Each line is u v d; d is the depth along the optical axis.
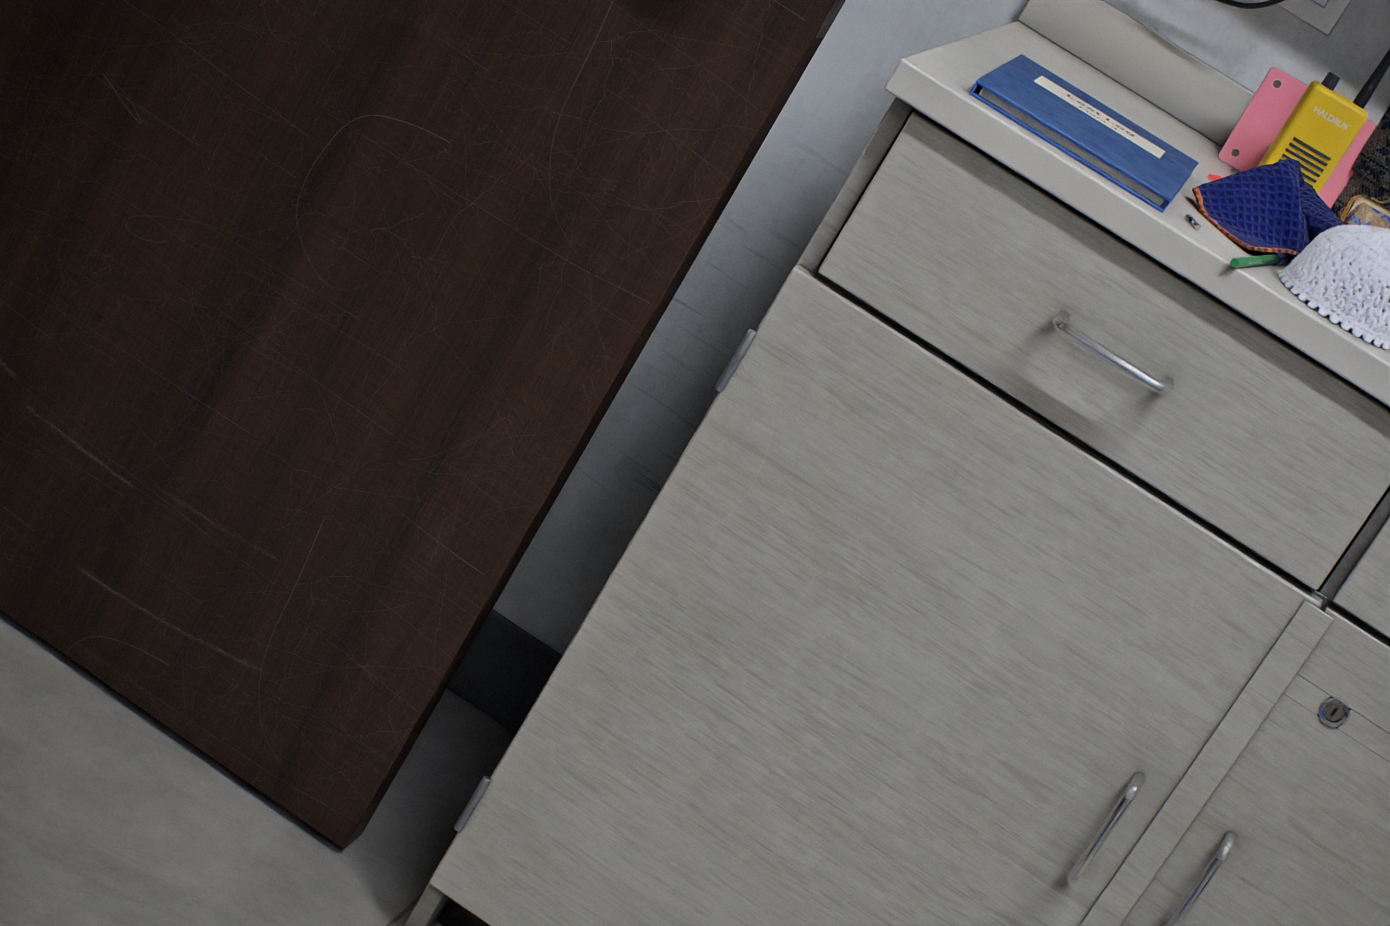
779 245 2.986
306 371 2.668
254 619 2.735
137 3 2.643
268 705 2.749
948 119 2.372
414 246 2.612
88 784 2.646
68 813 2.588
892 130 2.419
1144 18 2.833
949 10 2.886
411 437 2.650
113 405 2.733
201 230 2.670
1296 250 2.481
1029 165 2.360
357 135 2.606
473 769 3.053
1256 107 2.735
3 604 2.813
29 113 2.698
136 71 2.657
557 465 2.614
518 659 3.152
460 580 2.665
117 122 2.673
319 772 2.748
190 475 2.724
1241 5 2.724
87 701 2.772
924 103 2.374
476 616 2.668
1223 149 2.749
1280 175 2.482
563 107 2.545
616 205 2.549
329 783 2.747
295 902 2.654
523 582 3.145
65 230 2.711
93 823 2.595
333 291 2.644
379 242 2.621
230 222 2.660
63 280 2.722
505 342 2.605
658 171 2.531
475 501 2.645
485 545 2.650
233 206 2.656
